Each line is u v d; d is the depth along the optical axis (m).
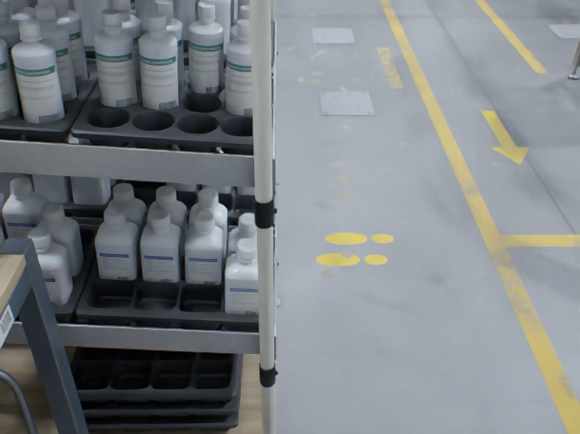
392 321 1.947
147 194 1.511
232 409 1.334
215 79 1.090
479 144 2.880
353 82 3.442
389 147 2.850
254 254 1.134
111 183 1.505
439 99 3.273
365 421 1.646
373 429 1.627
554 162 2.753
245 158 0.949
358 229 2.337
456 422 1.647
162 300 1.261
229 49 0.991
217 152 1.021
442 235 2.311
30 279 0.930
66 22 1.028
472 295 2.047
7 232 1.274
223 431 1.402
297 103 3.218
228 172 0.963
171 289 1.248
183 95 1.082
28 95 0.937
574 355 1.840
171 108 1.043
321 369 1.788
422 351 1.847
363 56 3.758
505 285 2.088
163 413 1.332
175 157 0.946
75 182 1.403
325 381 1.753
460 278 2.116
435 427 1.633
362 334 1.901
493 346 1.866
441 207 2.459
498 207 2.464
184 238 1.306
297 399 1.702
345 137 2.924
